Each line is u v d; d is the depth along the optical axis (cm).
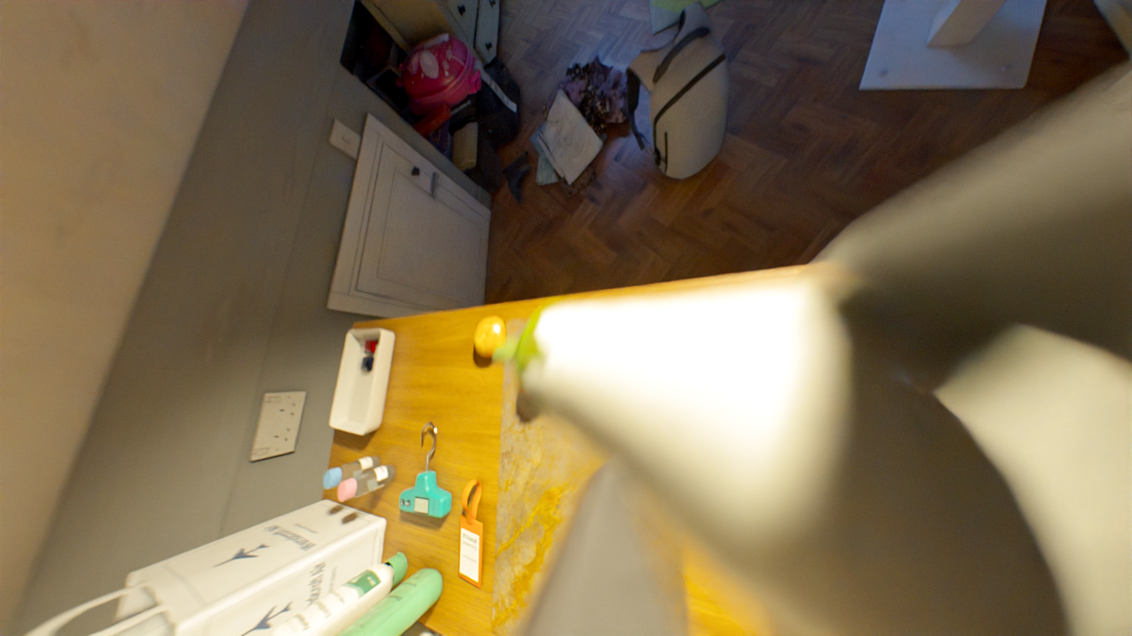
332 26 94.9
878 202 89.6
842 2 107.1
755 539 5.0
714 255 107.9
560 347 10.7
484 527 47.3
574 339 10.5
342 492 50.7
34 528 44.3
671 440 6.5
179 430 58.7
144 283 56.5
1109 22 71.6
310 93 86.9
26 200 39.4
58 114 41.6
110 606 50.1
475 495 48.9
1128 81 69.6
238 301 68.4
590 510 5.6
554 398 10.4
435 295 123.5
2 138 36.7
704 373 6.3
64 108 42.2
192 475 59.7
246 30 74.4
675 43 85.2
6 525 41.1
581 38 166.6
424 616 48.7
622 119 134.2
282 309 76.2
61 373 45.4
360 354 73.2
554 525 42.0
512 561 43.7
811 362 5.2
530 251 148.7
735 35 123.6
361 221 96.5
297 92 83.8
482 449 50.8
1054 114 77.0
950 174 83.6
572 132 138.4
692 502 6.0
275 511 71.2
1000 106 82.0
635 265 121.1
